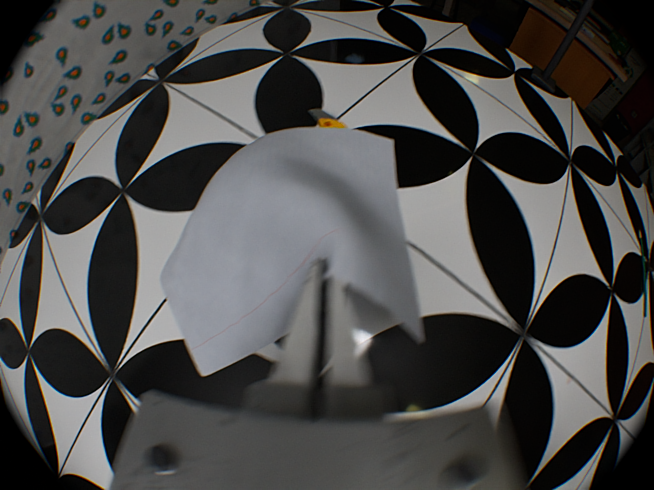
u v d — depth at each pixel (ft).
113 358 0.650
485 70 1.182
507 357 0.694
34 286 0.696
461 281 0.778
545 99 1.160
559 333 0.712
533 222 0.857
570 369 0.660
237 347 0.644
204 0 1.049
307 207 0.491
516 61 1.289
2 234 0.674
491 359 0.694
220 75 1.078
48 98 0.651
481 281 0.779
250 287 0.610
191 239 0.701
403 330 0.728
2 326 0.586
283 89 1.032
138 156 0.915
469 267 0.793
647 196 1.002
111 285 0.735
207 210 0.692
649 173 3.574
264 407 0.198
